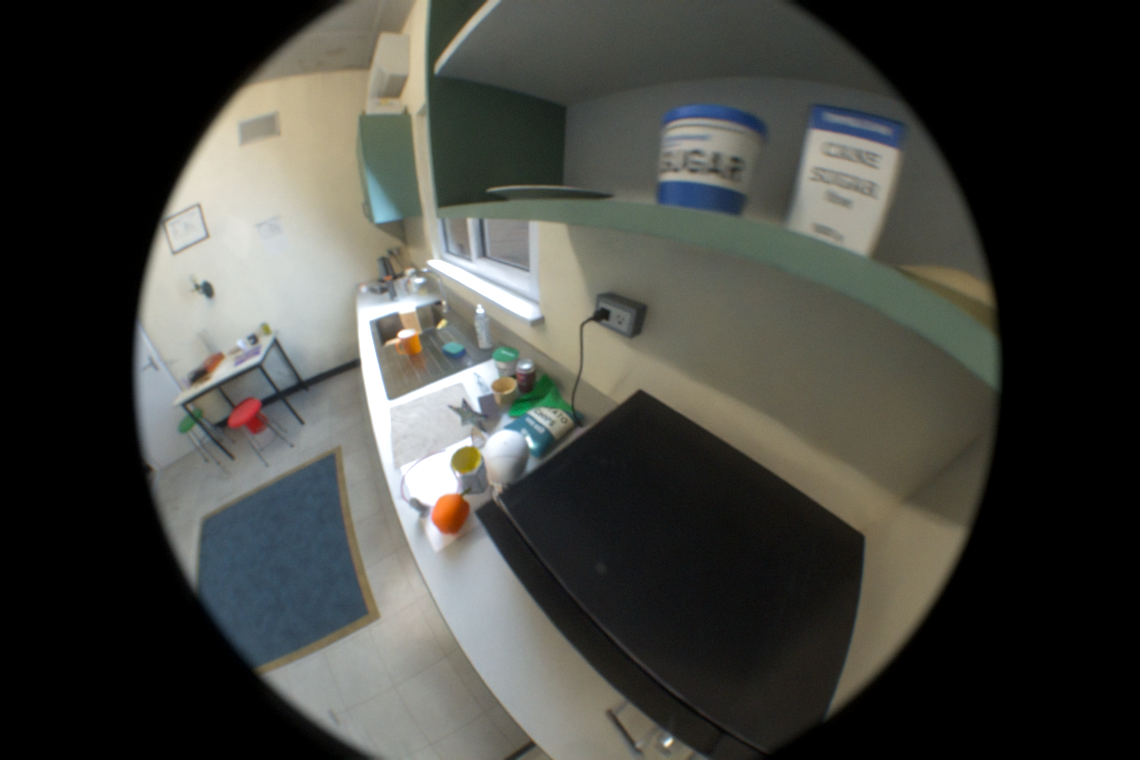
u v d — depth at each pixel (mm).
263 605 527
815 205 140
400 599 832
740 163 133
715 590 185
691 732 81
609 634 161
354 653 563
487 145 339
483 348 1013
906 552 135
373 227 1807
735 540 225
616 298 495
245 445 1264
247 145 681
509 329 1001
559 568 209
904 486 192
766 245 85
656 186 346
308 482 1199
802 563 189
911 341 165
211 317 1013
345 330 2053
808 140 118
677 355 469
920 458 170
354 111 1134
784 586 173
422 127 1006
